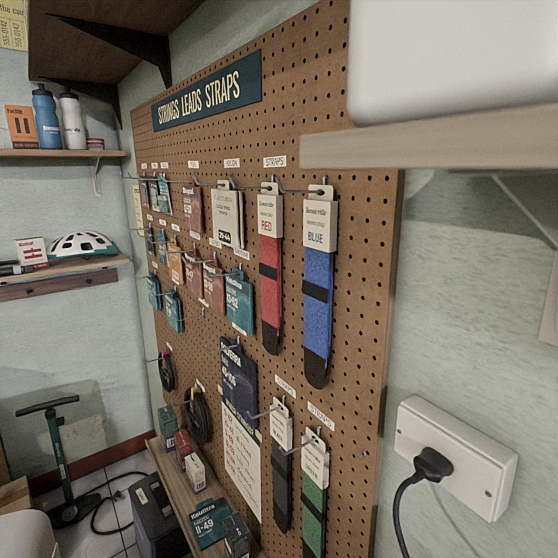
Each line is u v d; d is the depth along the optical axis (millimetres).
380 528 541
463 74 144
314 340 535
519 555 367
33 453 1681
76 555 1467
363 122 194
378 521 542
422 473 364
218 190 710
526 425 340
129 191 1564
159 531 1268
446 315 391
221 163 732
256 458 830
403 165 167
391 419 484
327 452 576
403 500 491
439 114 160
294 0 507
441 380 409
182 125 874
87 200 1580
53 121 1279
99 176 1587
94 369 1758
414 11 157
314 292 514
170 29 866
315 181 500
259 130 596
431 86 156
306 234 508
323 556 637
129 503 1692
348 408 522
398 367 459
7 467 1559
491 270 343
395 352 459
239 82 618
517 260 323
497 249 336
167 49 921
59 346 1645
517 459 348
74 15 780
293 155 532
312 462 596
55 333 1623
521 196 204
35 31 867
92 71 1230
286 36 501
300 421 641
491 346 355
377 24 173
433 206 382
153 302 1332
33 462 1690
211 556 887
